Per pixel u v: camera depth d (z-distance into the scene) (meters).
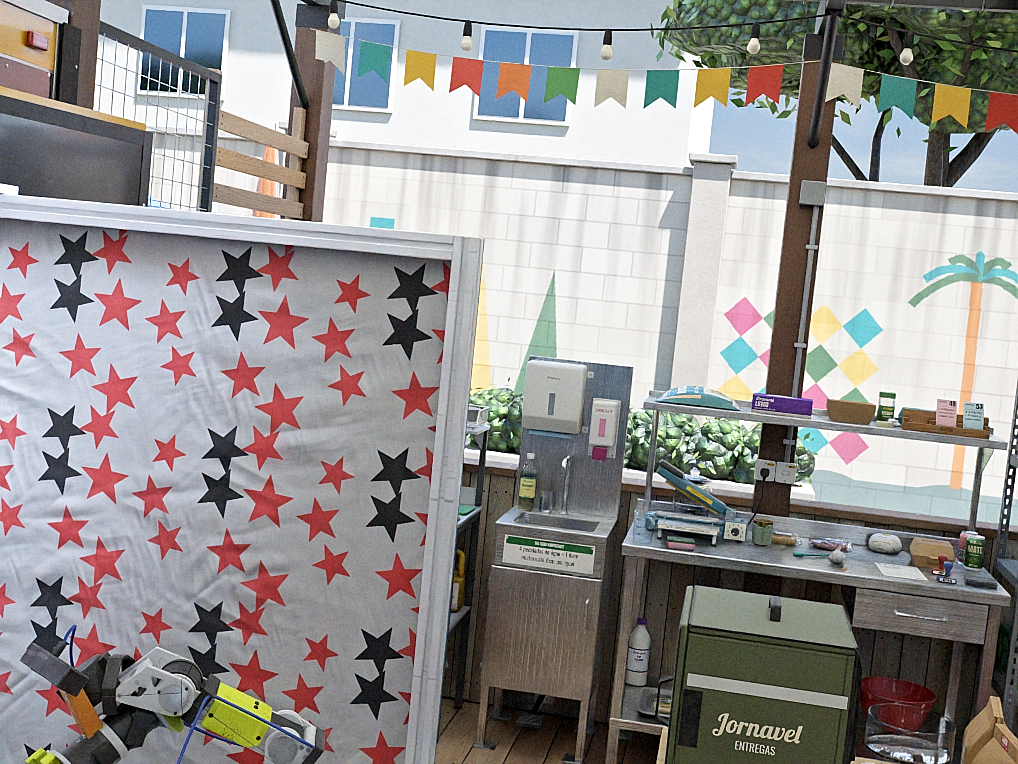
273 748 1.539
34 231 2.135
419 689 1.996
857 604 4.186
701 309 9.296
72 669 1.437
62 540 2.157
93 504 2.141
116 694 1.507
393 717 2.050
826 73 4.435
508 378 9.339
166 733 2.136
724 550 4.381
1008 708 4.283
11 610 2.185
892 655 4.808
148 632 2.133
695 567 4.929
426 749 1.999
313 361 2.044
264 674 2.093
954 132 10.469
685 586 4.940
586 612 4.504
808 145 4.744
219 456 2.088
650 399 4.716
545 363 4.824
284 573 2.075
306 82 5.094
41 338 2.144
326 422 2.045
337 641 2.063
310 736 1.582
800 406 4.558
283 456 2.064
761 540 4.512
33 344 2.148
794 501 4.889
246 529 2.085
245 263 2.059
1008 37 9.762
